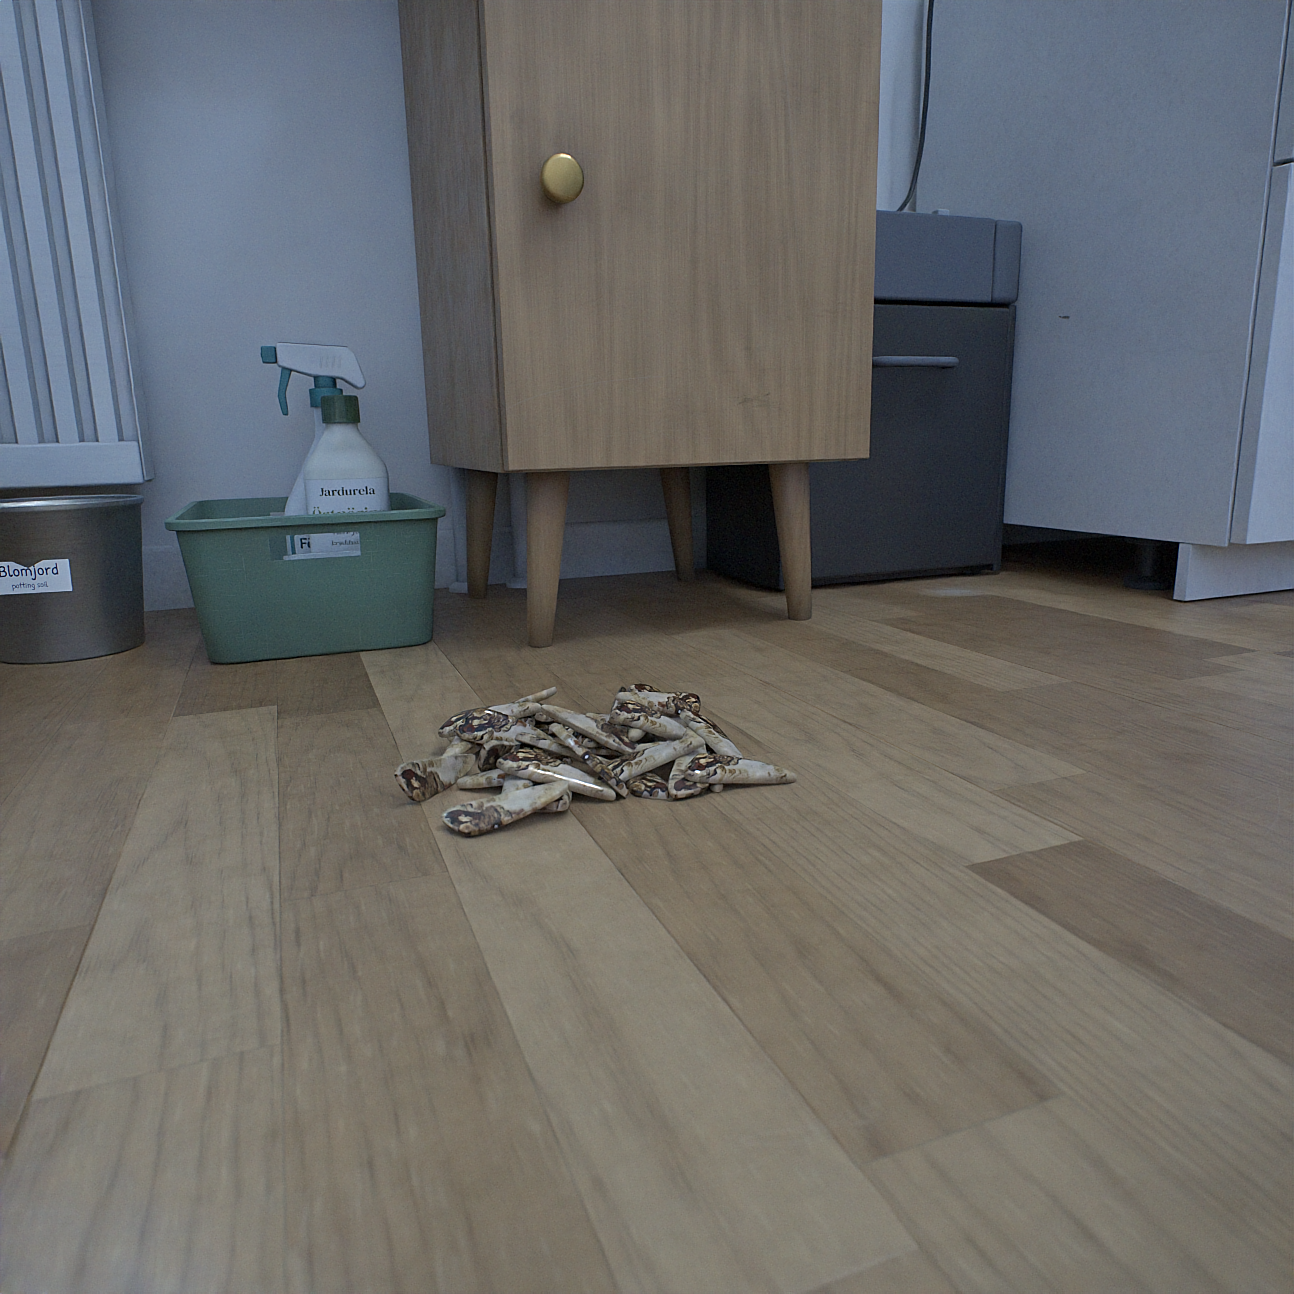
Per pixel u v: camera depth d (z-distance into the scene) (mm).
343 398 890
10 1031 291
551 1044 279
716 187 731
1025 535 1455
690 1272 202
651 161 709
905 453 1061
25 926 355
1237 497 881
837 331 794
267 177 997
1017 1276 199
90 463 898
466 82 709
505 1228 215
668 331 740
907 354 1037
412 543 793
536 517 780
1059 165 1032
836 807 450
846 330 797
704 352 754
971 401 1080
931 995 299
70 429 887
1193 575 938
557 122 679
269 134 989
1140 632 814
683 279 736
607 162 697
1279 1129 239
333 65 998
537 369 708
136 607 835
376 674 727
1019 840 410
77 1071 272
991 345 1075
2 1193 228
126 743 571
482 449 788
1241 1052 269
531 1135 243
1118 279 976
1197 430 910
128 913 363
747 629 862
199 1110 255
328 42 993
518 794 440
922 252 1019
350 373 953
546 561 788
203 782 503
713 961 321
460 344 831
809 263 772
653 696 545
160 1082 267
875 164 776
